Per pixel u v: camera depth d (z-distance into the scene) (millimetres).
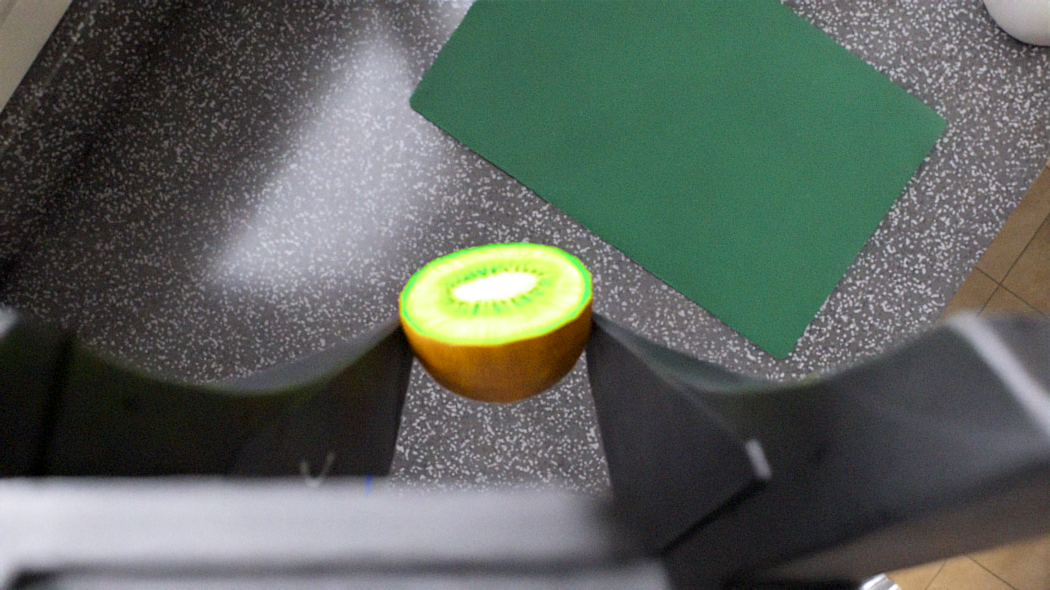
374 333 110
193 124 339
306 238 341
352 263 342
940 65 337
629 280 342
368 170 340
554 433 345
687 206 337
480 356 109
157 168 340
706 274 339
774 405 51
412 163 340
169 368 344
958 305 1240
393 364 119
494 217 341
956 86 337
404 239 341
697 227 338
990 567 1260
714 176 337
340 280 342
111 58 315
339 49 337
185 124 339
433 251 341
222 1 337
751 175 337
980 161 339
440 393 344
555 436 345
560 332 111
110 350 344
